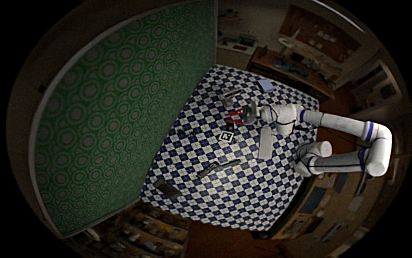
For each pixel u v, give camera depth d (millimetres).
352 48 445
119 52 249
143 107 551
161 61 476
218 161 930
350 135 1835
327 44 738
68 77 141
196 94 1080
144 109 568
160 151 955
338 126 379
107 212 417
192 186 880
